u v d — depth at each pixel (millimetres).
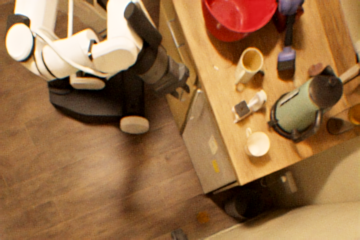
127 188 1860
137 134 1830
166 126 1841
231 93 1000
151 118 1827
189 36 967
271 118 1004
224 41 942
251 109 1012
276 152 1037
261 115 1017
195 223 1925
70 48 576
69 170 1815
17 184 1795
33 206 1818
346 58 966
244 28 967
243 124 1015
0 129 1752
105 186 1845
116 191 1855
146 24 528
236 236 1550
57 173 1810
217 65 985
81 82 1471
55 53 588
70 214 1844
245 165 1031
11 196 1799
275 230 1302
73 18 1724
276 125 1012
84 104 1623
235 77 992
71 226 1852
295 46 1003
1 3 1680
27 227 1828
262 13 906
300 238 1013
